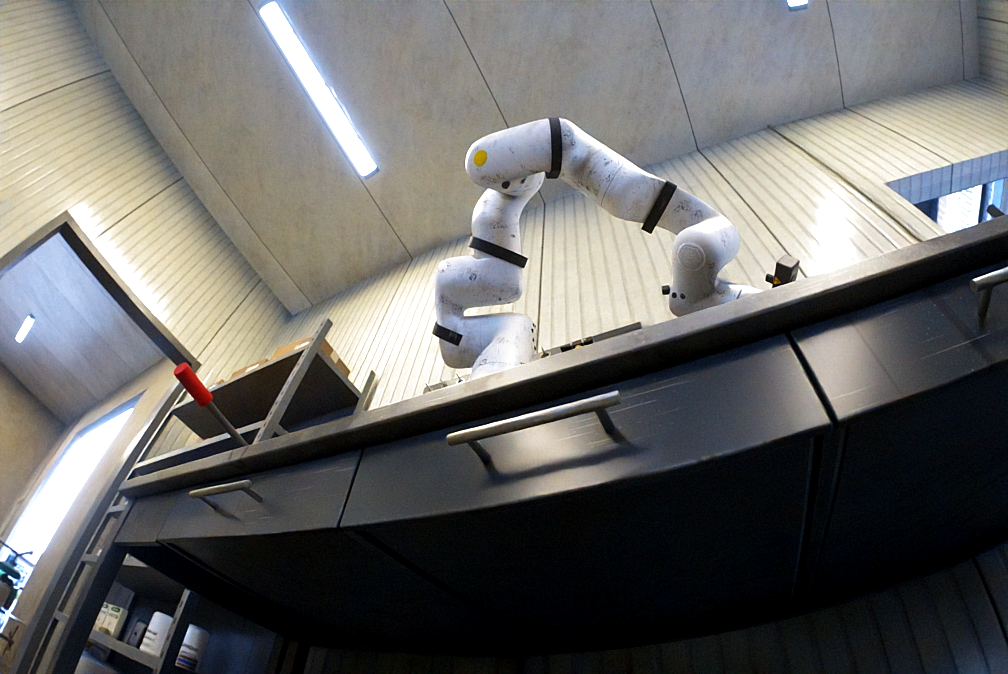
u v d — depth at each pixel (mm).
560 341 1676
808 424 317
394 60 2174
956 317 307
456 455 462
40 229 1560
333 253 3024
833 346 355
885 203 1433
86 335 5062
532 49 2135
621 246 1989
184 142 2419
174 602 1417
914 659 546
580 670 824
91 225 1877
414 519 424
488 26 2056
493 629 727
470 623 707
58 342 5207
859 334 350
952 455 355
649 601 597
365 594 641
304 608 766
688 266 592
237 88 2217
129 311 2144
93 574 614
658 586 552
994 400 299
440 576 550
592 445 399
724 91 2208
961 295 318
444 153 2547
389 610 693
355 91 2285
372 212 2813
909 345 316
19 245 1438
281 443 576
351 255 3034
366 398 1911
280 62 2138
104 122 1976
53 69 1587
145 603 1484
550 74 2224
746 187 1925
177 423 2215
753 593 590
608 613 637
